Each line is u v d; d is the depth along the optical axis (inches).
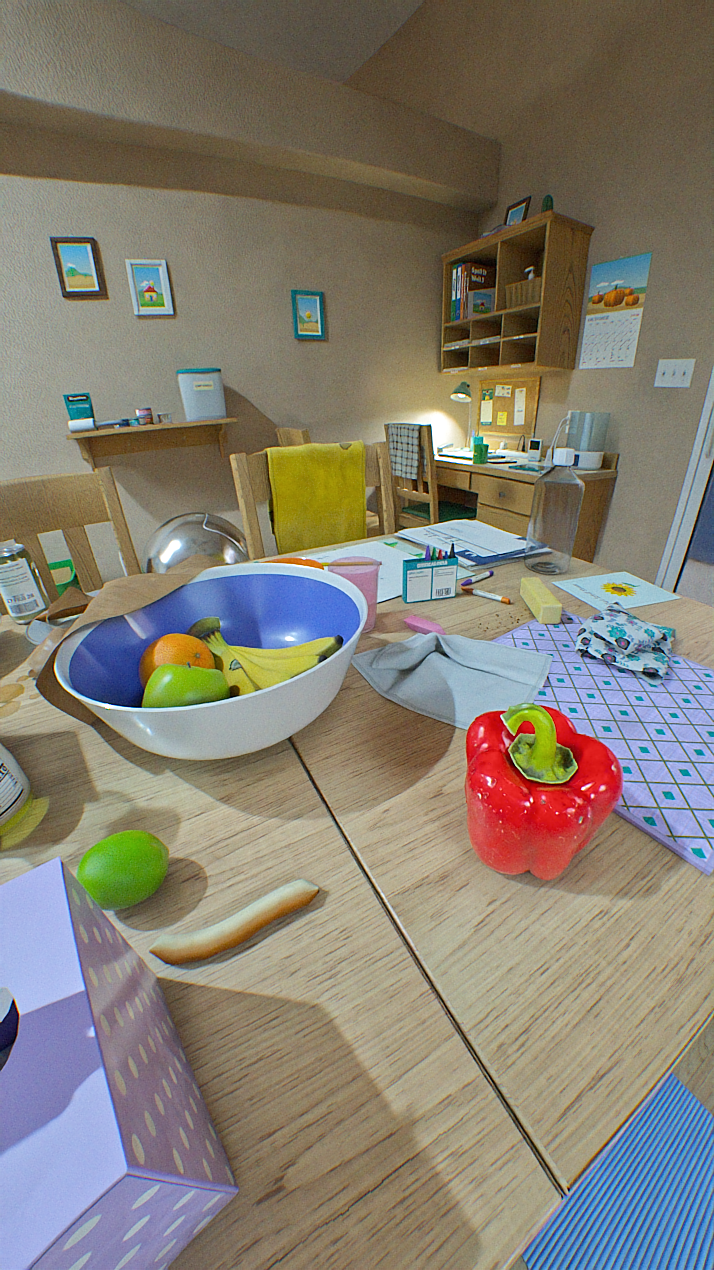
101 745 15.48
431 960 9.11
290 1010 8.26
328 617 19.01
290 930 9.76
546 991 8.41
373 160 65.24
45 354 60.91
